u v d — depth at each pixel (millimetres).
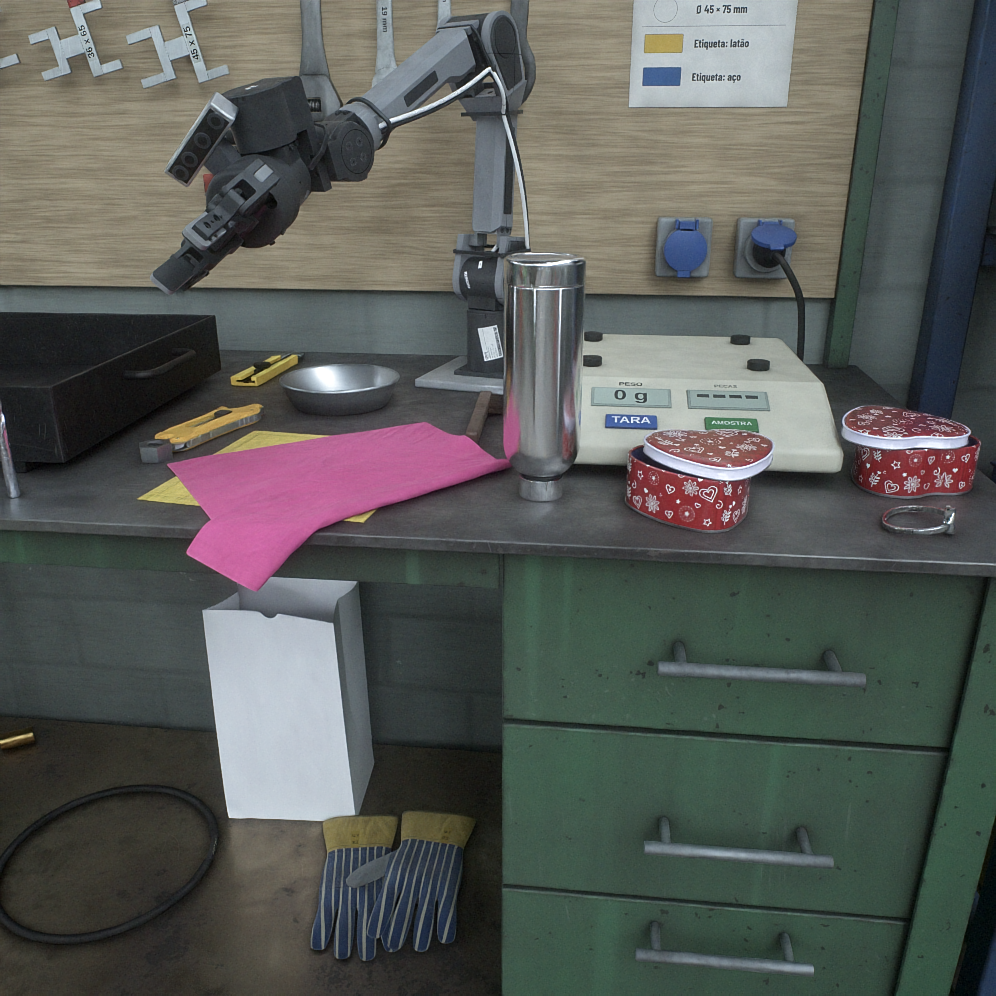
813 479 857
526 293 724
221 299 1400
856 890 856
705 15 1159
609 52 1189
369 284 1338
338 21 1213
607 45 1186
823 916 873
